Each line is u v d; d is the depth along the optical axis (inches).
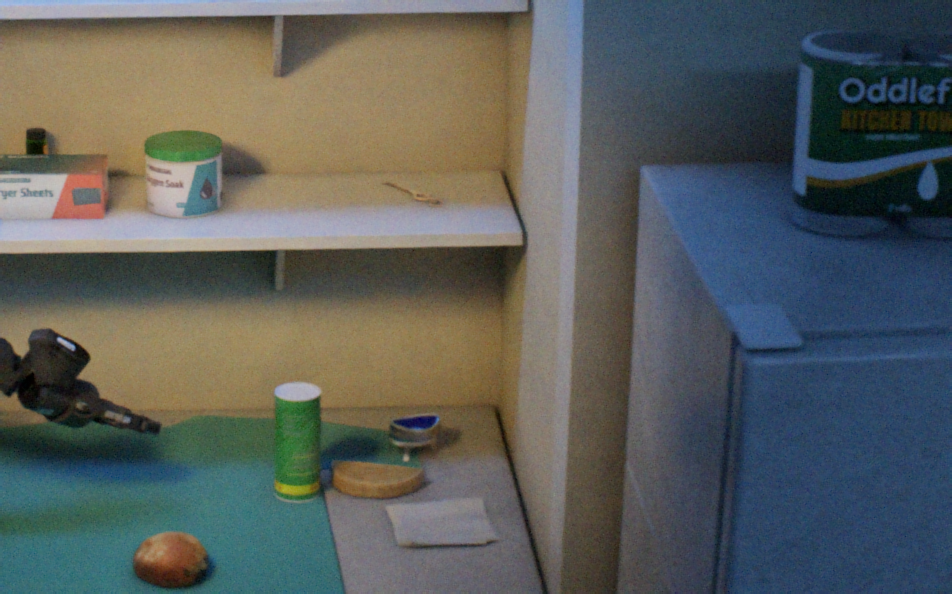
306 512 134.88
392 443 142.90
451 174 144.42
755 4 111.69
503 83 143.69
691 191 108.58
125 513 135.16
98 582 126.79
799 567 91.99
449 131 144.59
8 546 131.20
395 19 142.58
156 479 139.59
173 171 136.59
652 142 113.71
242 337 148.60
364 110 144.24
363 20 142.62
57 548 130.90
